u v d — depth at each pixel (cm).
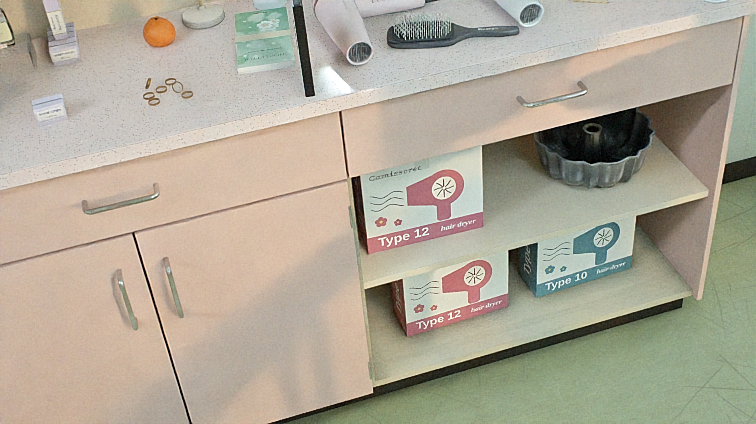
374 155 177.3
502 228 207.0
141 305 181.5
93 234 169.4
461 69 170.2
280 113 164.6
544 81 179.0
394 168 192.5
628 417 214.5
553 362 228.6
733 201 268.4
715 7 179.5
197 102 168.2
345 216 183.6
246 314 190.4
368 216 197.9
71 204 164.7
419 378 225.5
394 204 197.9
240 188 172.9
